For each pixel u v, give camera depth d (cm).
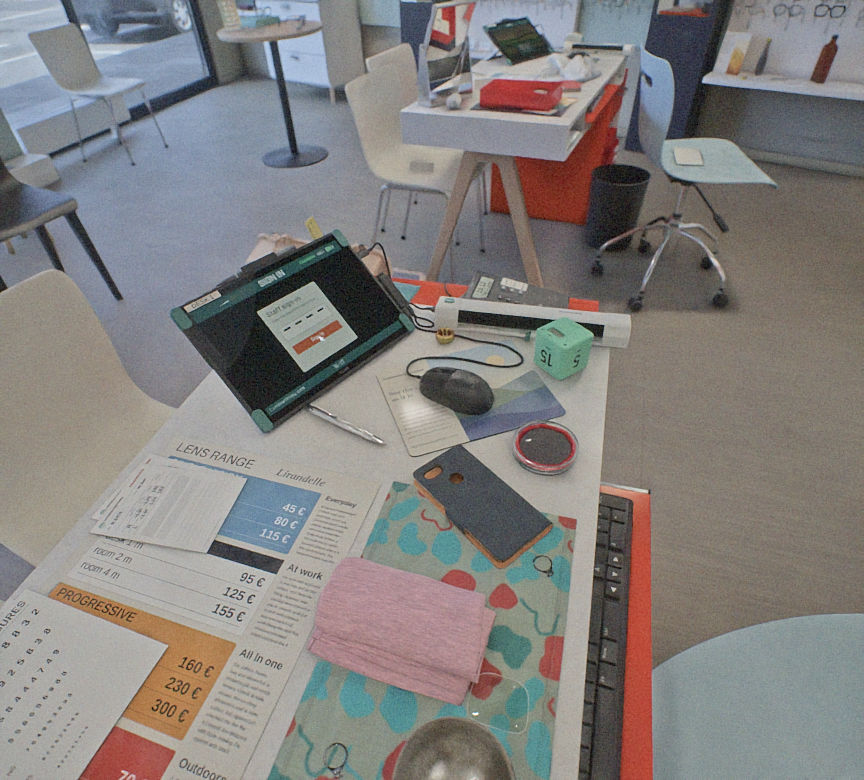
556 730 44.7
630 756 48.6
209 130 433.7
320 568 56.5
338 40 446.9
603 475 158.9
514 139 172.5
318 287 81.1
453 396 71.7
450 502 59.8
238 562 57.4
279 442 70.3
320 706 46.7
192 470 67.1
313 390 75.5
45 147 371.9
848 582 131.6
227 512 62.0
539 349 77.5
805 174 317.9
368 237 279.4
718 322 212.6
